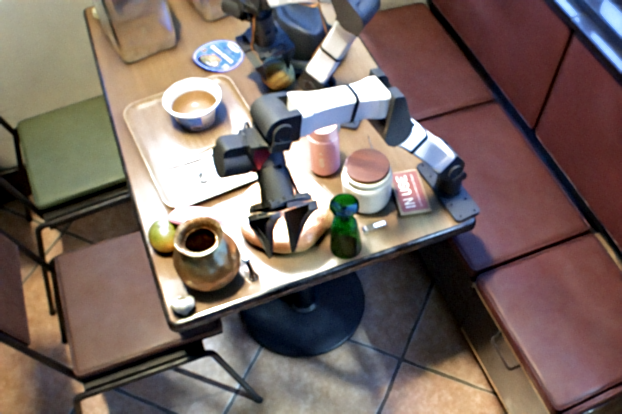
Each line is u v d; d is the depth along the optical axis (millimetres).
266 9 1388
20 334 1341
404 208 1490
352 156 1411
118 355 1510
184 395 1953
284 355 2045
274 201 1058
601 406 1655
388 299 2204
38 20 1814
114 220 2271
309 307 2116
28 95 1995
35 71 1940
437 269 2079
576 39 1676
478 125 2077
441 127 2051
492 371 1928
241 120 1602
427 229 1478
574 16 1639
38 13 1797
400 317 2172
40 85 1988
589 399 1618
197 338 1569
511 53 1951
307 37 1650
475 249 1813
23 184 2093
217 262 1252
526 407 1773
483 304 1810
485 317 1830
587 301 1751
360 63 1762
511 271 1778
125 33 1602
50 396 1905
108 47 1715
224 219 1440
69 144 1841
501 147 2027
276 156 1073
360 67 1753
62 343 2001
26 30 1820
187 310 1284
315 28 1660
